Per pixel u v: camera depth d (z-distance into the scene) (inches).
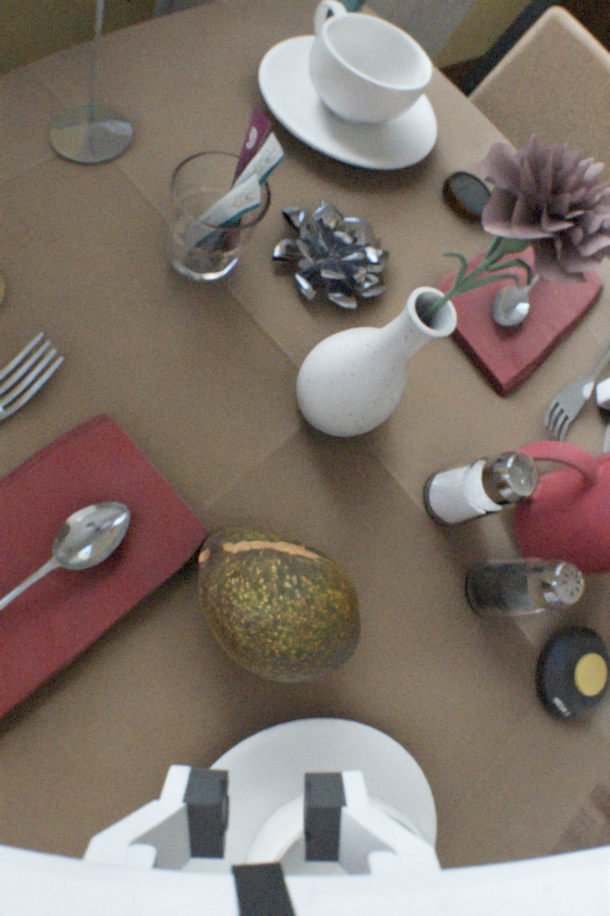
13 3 19.11
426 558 14.44
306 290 14.49
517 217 6.39
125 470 11.97
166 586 12.16
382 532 14.18
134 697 11.39
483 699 14.13
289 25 17.47
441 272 16.78
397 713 13.27
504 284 16.99
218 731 11.81
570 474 14.02
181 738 11.51
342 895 3.16
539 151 6.67
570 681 14.18
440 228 17.23
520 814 13.76
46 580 10.90
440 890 3.18
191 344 13.57
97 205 13.50
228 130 15.40
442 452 15.30
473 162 18.67
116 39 14.90
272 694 12.39
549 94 20.69
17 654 10.37
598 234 6.41
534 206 6.88
